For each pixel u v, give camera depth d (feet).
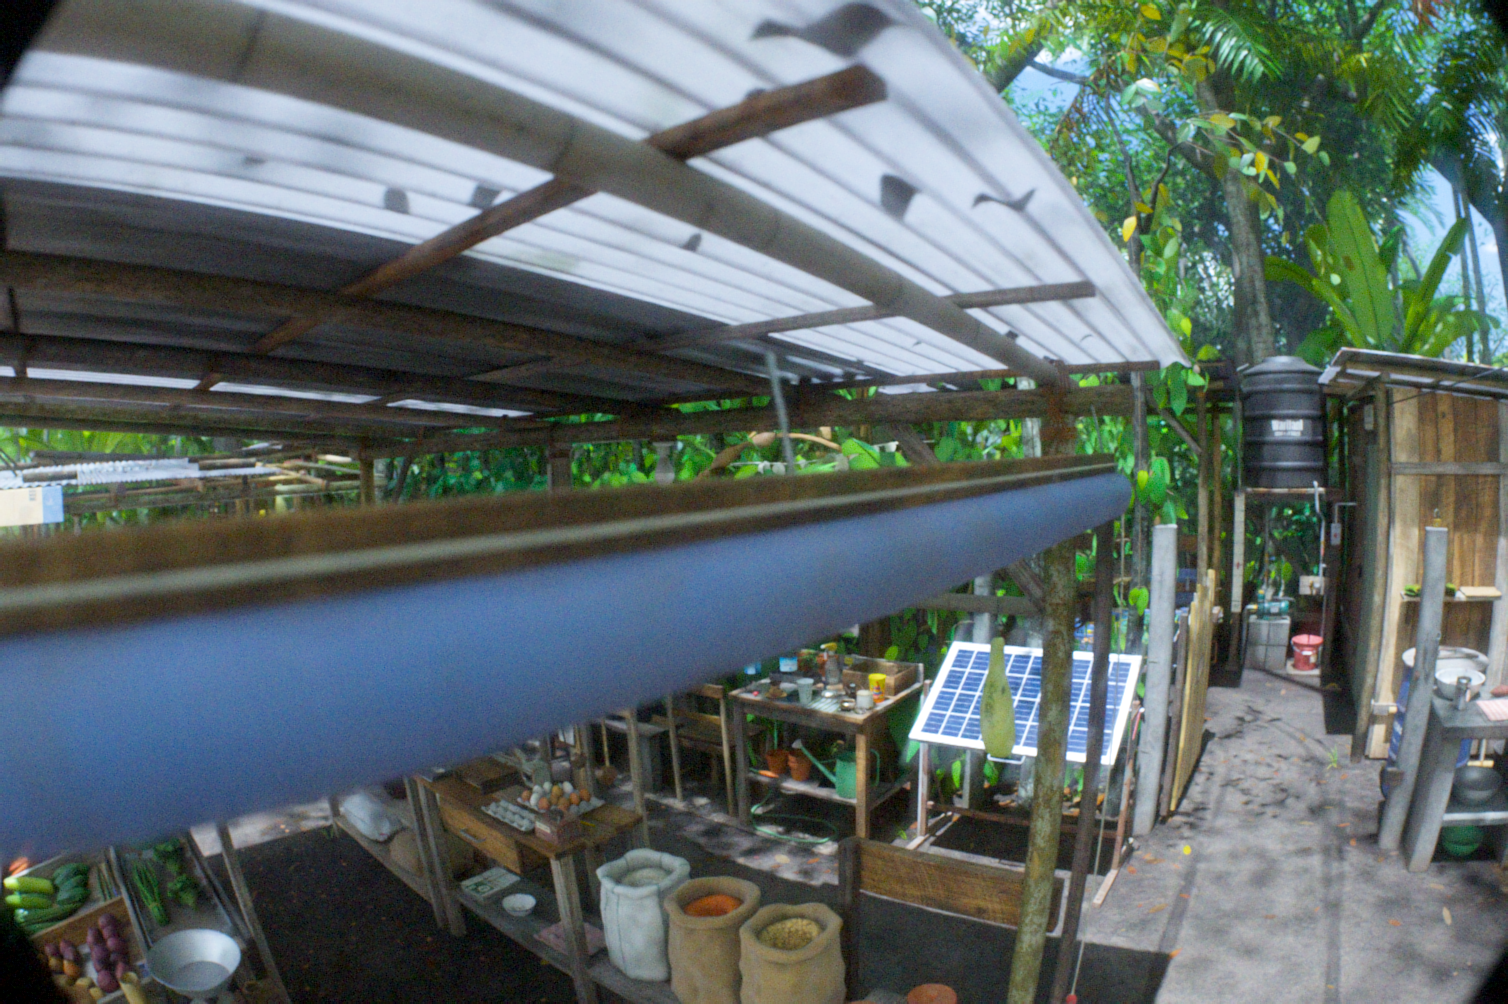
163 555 0.846
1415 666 8.460
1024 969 5.674
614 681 1.346
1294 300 43.389
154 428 9.110
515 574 1.337
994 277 3.877
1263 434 18.885
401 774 1.058
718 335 5.172
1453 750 7.333
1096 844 11.185
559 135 1.898
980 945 8.868
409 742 1.016
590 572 1.415
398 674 1.002
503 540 1.294
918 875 6.590
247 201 2.460
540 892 9.296
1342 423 19.181
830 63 1.958
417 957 8.374
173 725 0.716
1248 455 19.720
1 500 8.994
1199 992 6.811
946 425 20.834
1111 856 10.706
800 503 2.000
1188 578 19.658
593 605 1.335
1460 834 7.759
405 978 7.835
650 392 8.383
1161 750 11.131
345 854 10.974
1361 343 20.412
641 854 7.650
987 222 3.111
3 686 0.541
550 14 1.610
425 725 1.032
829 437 16.262
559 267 3.813
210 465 13.810
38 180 1.722
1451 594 10.251
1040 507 3.259
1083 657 11.180
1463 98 16.965
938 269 3.845
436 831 9.000
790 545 1.855
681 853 12.085
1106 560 5.155
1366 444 15.083
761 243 2.696
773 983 5.836
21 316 3.235
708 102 2.122
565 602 1.299
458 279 3.989
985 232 3.182
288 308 3.289
